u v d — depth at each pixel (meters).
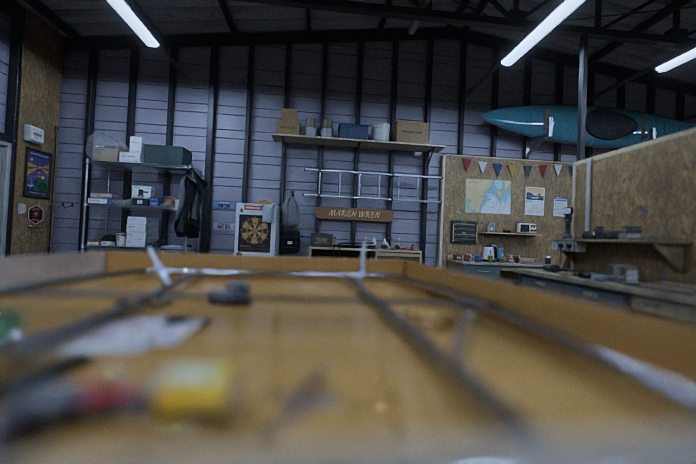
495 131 4.856
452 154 4.778
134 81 4.420
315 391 0.615
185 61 4.546
